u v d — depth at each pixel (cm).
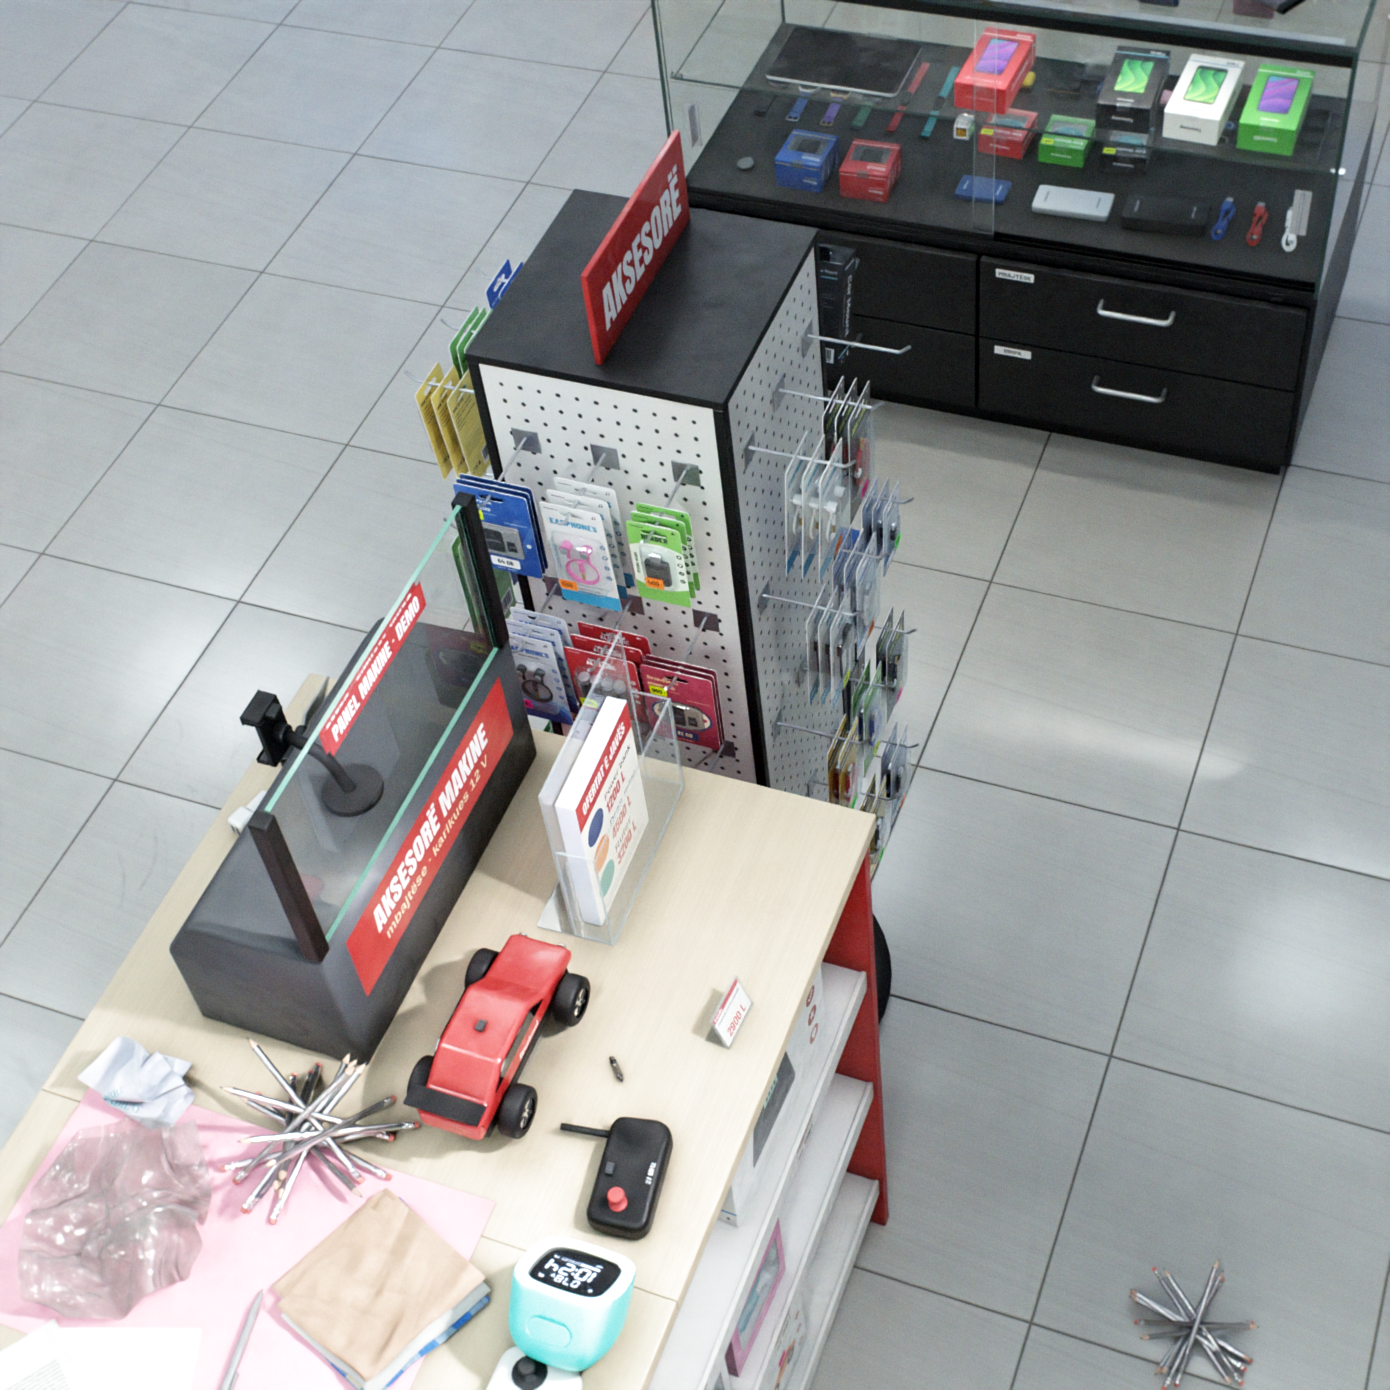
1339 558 384.2
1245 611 378.0
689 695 241.8
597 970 222.5
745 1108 210.3
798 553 257.3
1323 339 400.7
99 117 514.5
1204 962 331.7
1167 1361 285.9
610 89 502.3
